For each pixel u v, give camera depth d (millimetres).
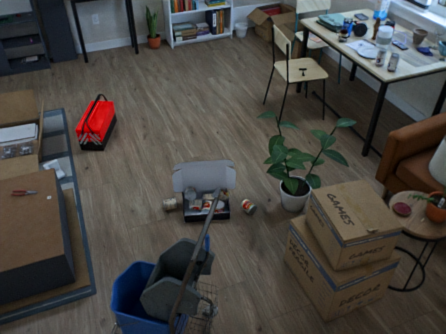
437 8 3422
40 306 2395
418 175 2591
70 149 3529
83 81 4449
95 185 3186
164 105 4059
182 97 4170
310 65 3714
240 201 3035
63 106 4067
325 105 3998
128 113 3957
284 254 2663
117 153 3487
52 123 3833
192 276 1969
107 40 5021
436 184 2514
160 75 4531
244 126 3767
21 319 2339
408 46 3304
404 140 2632
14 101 3648
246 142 3582
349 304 2262
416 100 3753
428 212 2178
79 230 2822
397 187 2779
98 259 2651
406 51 3235
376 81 4177
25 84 4414
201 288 2479
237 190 3124
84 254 2671
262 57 4838
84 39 4914
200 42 5181
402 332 2253
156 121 3847
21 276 2314
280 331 2266
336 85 4317
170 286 1708
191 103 4081
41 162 3394
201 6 4987
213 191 3040
